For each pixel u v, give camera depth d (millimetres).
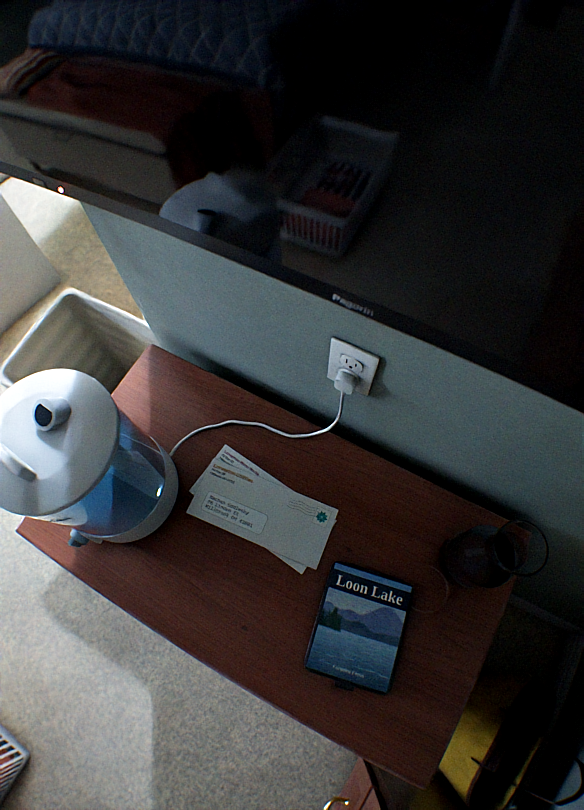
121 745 1241
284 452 782
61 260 2006
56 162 349
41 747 1236
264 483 758
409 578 692
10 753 1149
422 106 175
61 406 492
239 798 1178
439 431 652
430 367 525
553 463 562
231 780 1199
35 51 245
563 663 1253
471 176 192
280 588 694
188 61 209
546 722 995
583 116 145
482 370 479
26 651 1354
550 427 500
